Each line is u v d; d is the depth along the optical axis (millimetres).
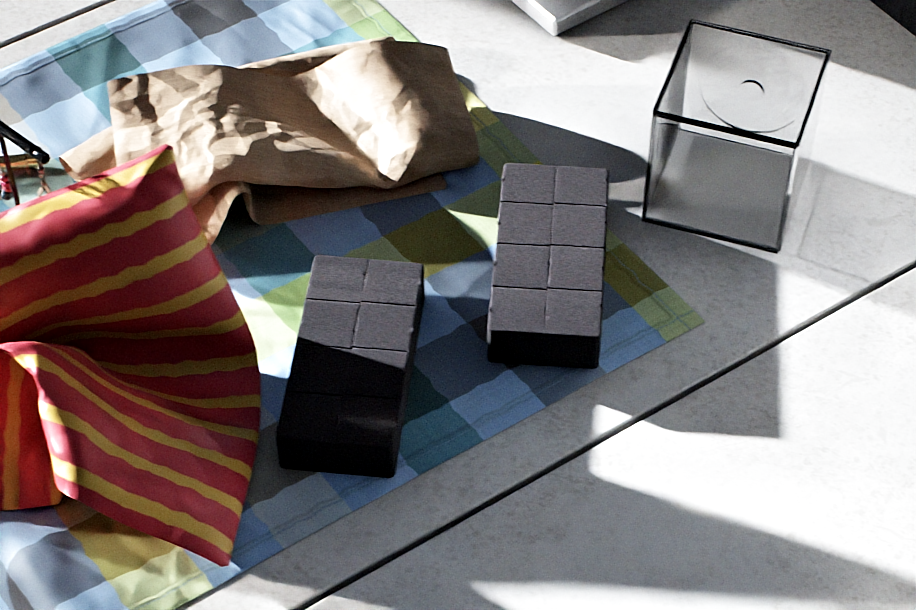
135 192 904
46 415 877
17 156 1041
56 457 875
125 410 909
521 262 984
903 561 914
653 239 1032
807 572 909
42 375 879
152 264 916
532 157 1064
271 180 1009
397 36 1120
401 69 1048
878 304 1009
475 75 1103
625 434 954
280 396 960
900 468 947
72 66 1097
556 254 988
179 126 1023
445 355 979
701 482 938
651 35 1128
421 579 900
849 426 961
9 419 906
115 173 906
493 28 1127
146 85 1045
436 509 924
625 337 989
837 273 1021
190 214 921
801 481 940
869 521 927
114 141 1025
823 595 902
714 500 932
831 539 921
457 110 1050
